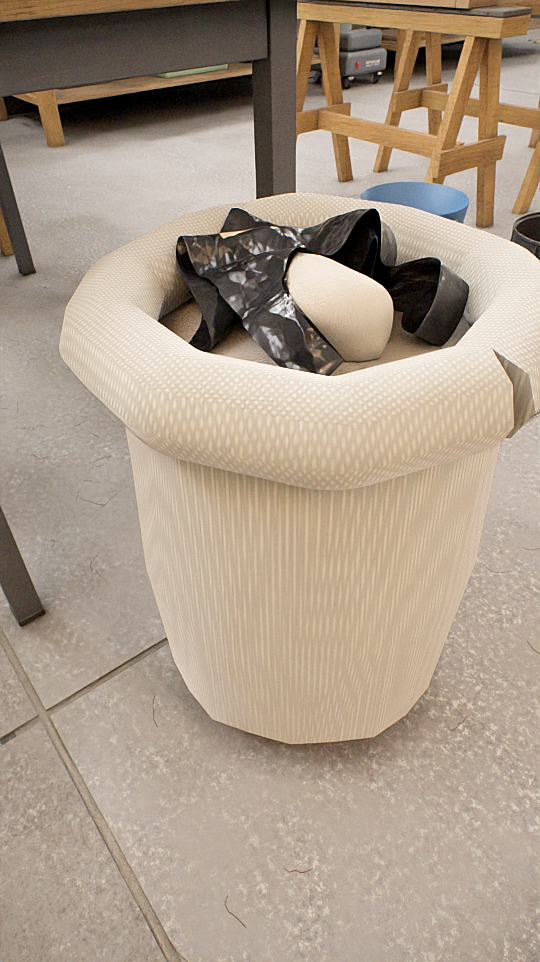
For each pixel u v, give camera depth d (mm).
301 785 773
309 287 510
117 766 796
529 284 507
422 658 686
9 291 1880
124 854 720
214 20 679
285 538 509
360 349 543
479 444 442
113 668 903
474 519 606
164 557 617
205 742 817
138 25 636
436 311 549
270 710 699
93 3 564
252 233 619
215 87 4278
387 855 712
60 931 666
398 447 413
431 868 701
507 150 2909
